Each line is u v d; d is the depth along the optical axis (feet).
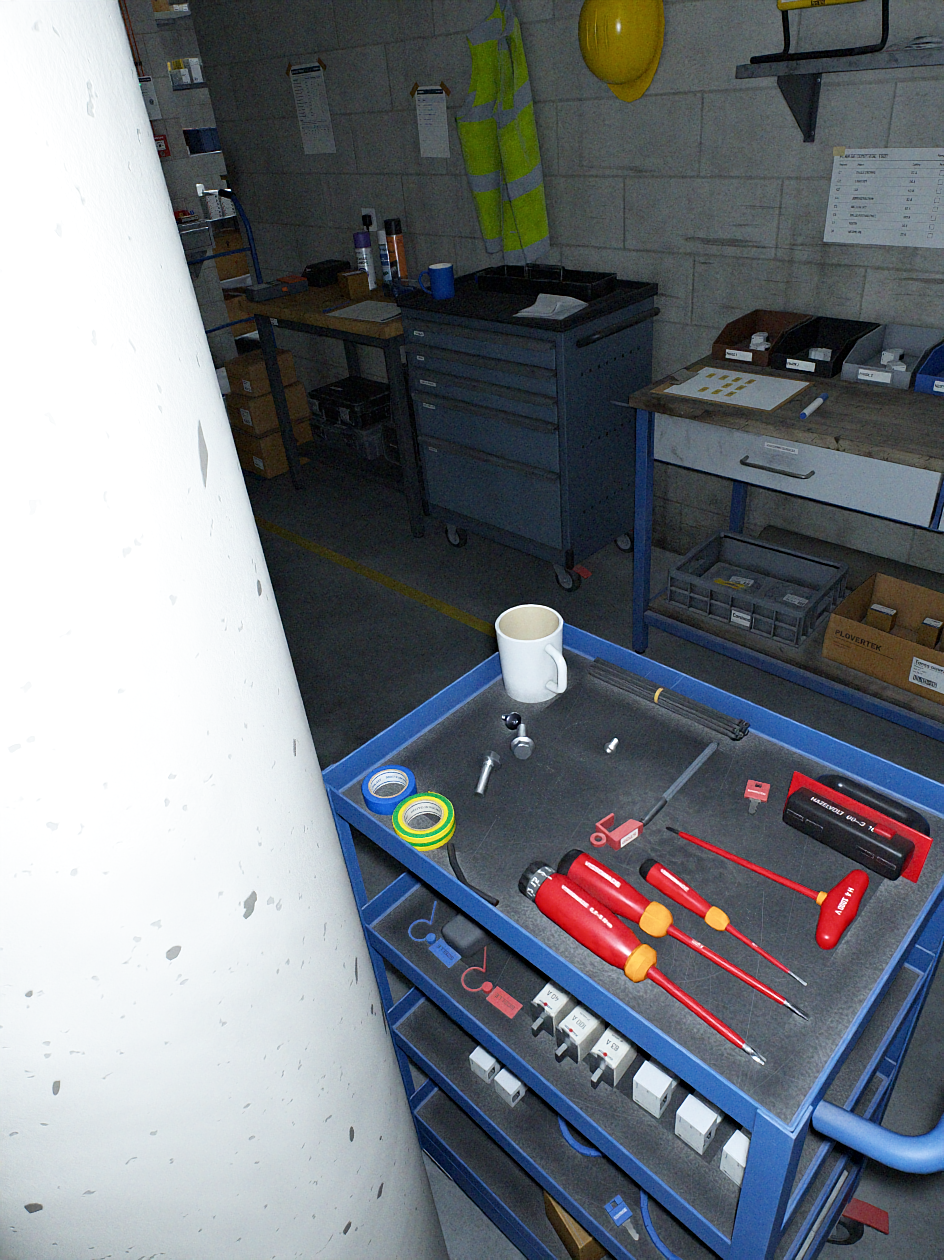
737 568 8.331
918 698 6.591
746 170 7.323
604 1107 2.755
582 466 8.494
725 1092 1.966
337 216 11.300
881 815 2.492
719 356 7.380
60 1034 1.318
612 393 8.440
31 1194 1.516
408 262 10.756
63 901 1.211
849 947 2.323
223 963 1.483
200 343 1.282
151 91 15.163
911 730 7.094
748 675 7.893
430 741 3.185
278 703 1.541
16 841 1.129
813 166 6.936
